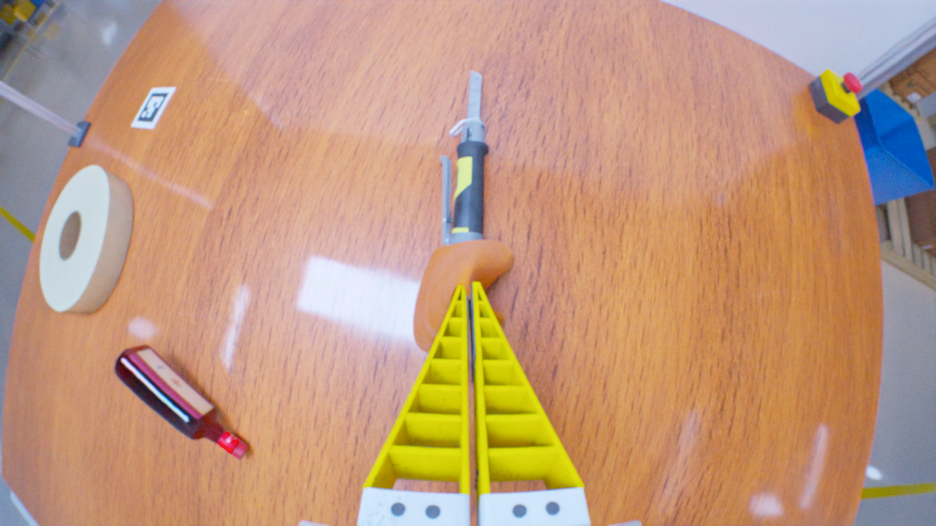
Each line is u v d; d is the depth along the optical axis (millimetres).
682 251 321
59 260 302
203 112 391
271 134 372
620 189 338
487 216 336
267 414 301
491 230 333
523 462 101
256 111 382
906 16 186
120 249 336
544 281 321
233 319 324
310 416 300
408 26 401
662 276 316
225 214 352
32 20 2193
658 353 300
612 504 269
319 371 310
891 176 575
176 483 281
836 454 249
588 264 322
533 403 116
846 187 329
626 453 280
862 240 309
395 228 338
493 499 84
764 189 332
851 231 313
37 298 345
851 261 304
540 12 400
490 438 116
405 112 367
